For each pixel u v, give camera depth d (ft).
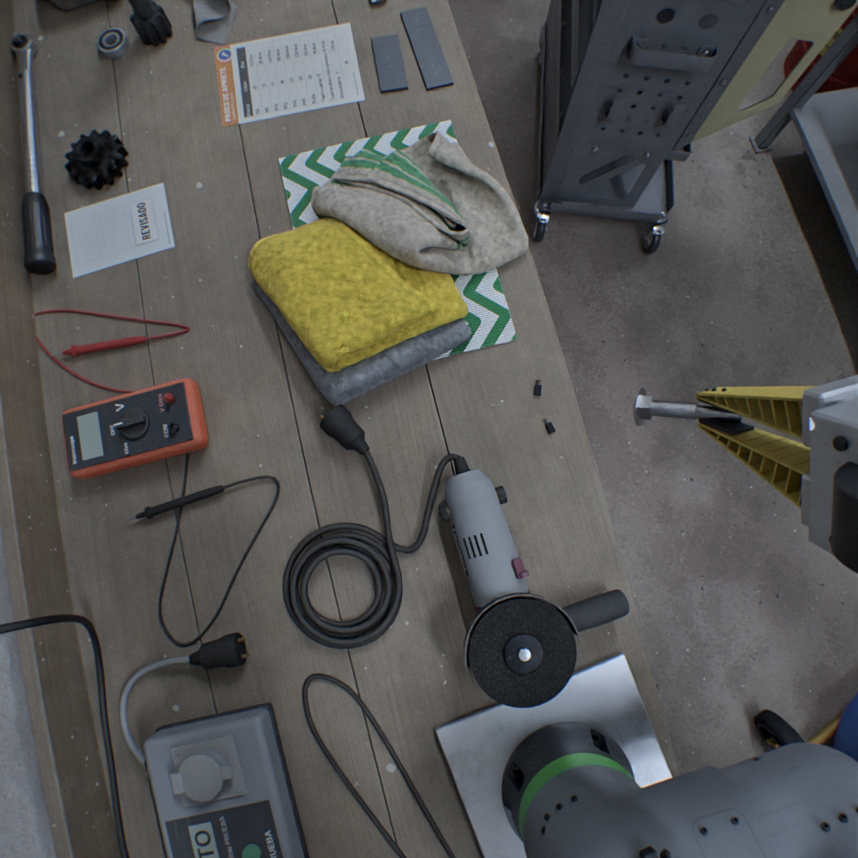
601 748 1.938
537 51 5.917
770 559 5.048
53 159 2.423
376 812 1.995
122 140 2.449
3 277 2.131
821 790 1.302
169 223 2.365
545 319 2.305
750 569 5.033
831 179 4.973
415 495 2.187
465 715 2.056
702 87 3.605
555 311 5.417
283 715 2.050
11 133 2.368
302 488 2.189
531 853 1.517
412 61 2.509
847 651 4.911
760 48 3.221
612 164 5.241
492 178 2.243
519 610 1.877
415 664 2.085
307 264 2.096
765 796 1.327
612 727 2.012
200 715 2.046
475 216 2.287
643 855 1.236
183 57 2.513
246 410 2.237
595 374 5.319
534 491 2.193
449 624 2.110
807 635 4.936
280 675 2.074
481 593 1.956
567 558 2.152
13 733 1.778
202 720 1.958
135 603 2.111
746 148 5.744
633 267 5.500
